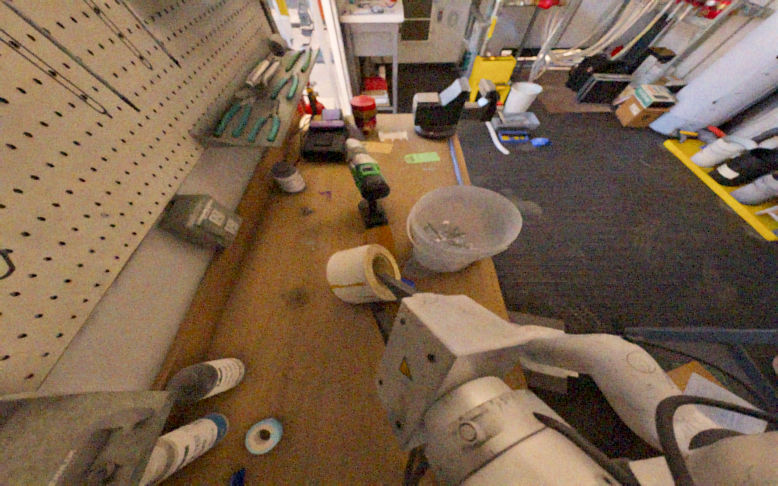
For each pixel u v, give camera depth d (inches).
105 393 8.28
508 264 58.72
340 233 22.64
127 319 12.39
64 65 9.56
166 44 13.76
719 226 64.74
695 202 69.70
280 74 22.54
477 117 29.56
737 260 58.84
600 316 51.45
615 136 88.38
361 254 10.37
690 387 38.06
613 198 70.85
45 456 7.36
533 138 88.08
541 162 80.37
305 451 13.86
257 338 17.38
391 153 29.43
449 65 124.52
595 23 107.72
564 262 58.91
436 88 110.71
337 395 15.38
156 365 13.88
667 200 70.23
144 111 12.49
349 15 64.41
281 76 22.29
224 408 15.05
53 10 9.15
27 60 8.48
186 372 13.07
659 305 52.69
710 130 83.96
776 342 26.85
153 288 13.76
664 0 84.27
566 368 14.19
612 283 55.70
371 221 21.35
